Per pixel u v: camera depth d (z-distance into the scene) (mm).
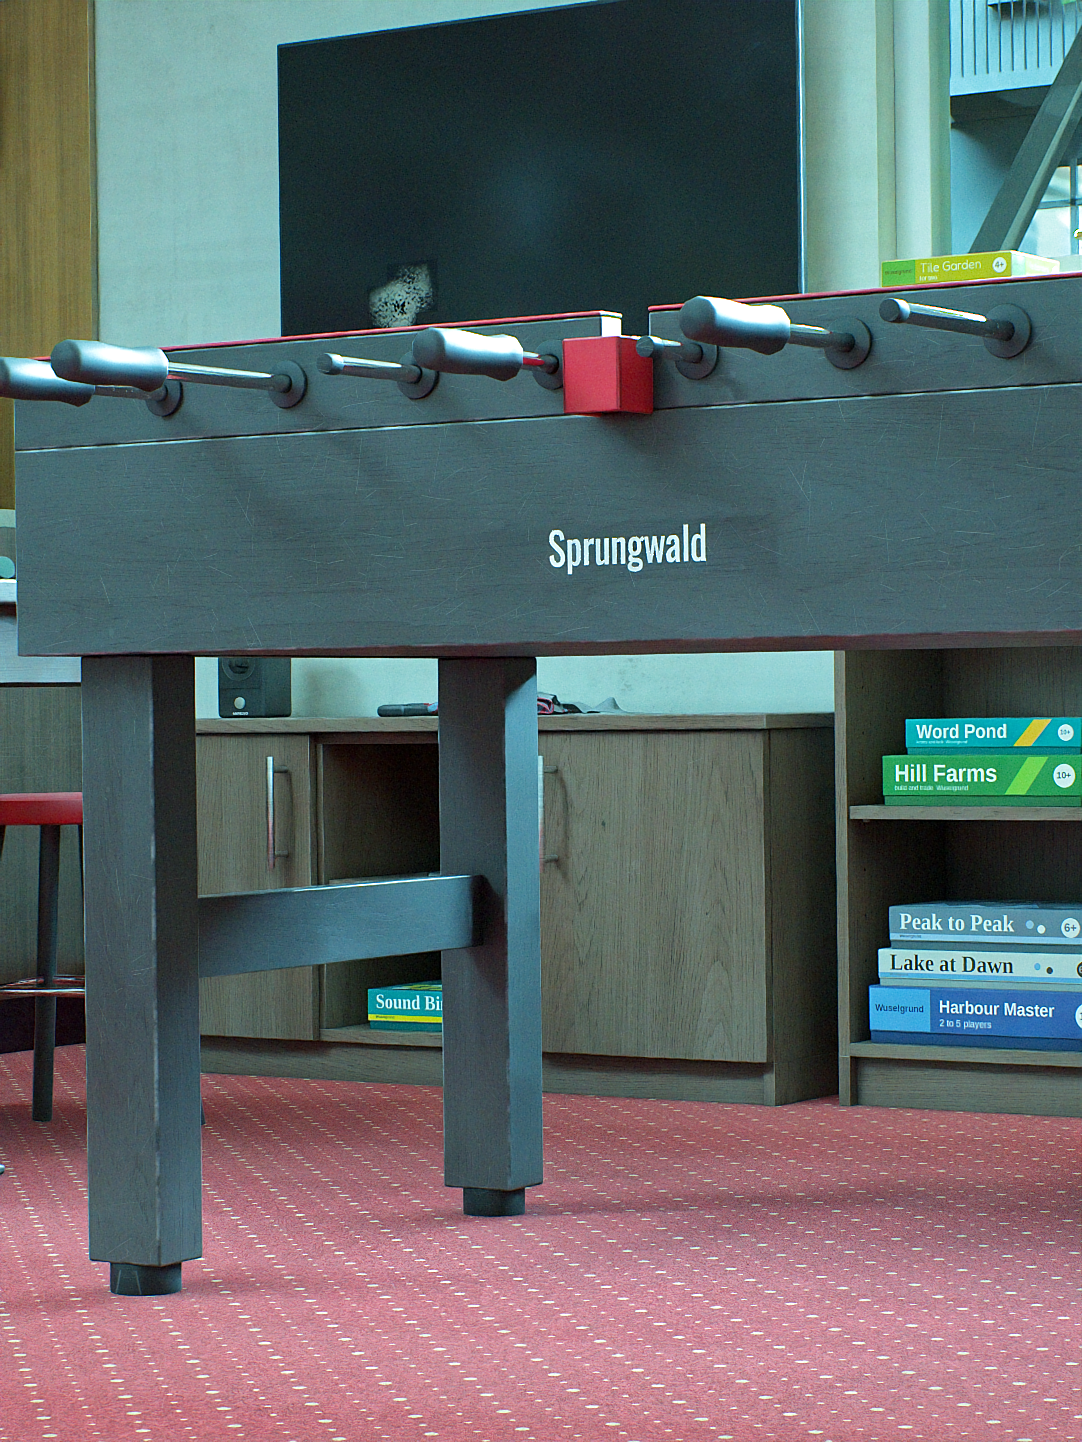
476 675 4002
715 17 5429
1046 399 2916
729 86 5417
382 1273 3616
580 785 5199
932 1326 3270
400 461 3266
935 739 5031
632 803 5151
